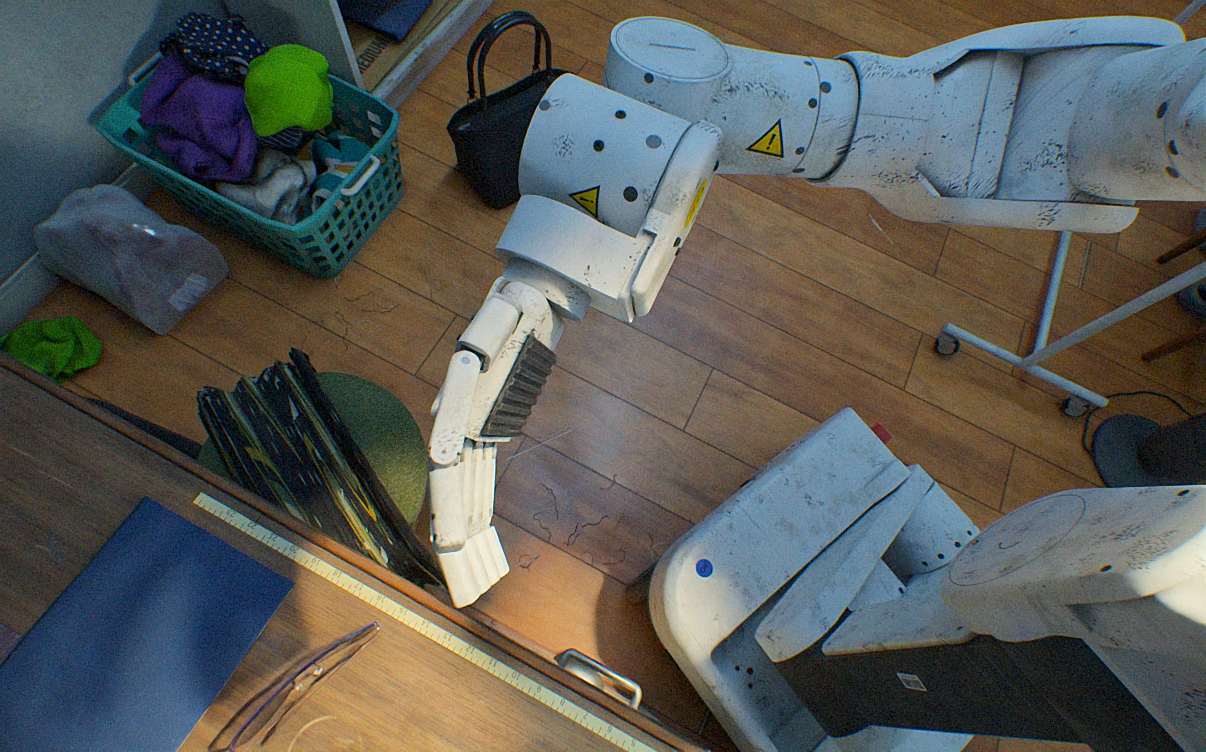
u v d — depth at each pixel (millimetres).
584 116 322
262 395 931
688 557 1022
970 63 402
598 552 1378
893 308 1701
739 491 1171
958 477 1533
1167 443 1461
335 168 1477
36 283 1435
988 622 490
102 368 1419
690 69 361
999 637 510
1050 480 1555
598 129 320
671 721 1267
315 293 1543
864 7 2158
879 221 1809
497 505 1394
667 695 1284
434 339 1529
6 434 626
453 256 1622
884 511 1017
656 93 359
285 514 625
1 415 632
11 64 1203
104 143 1440
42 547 591
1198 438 1401
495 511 1389
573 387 1519
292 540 616
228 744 548
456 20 1803
